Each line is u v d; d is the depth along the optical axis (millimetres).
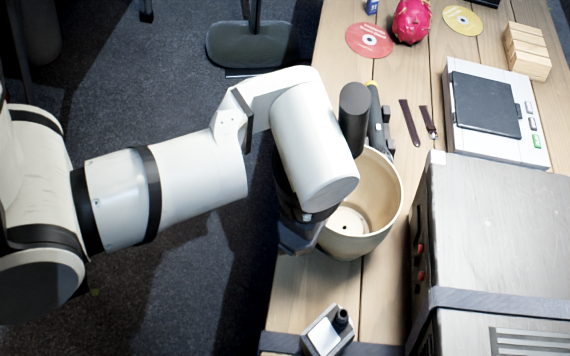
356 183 522
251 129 499
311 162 487
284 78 513
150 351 1293
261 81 502
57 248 338
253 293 1486
